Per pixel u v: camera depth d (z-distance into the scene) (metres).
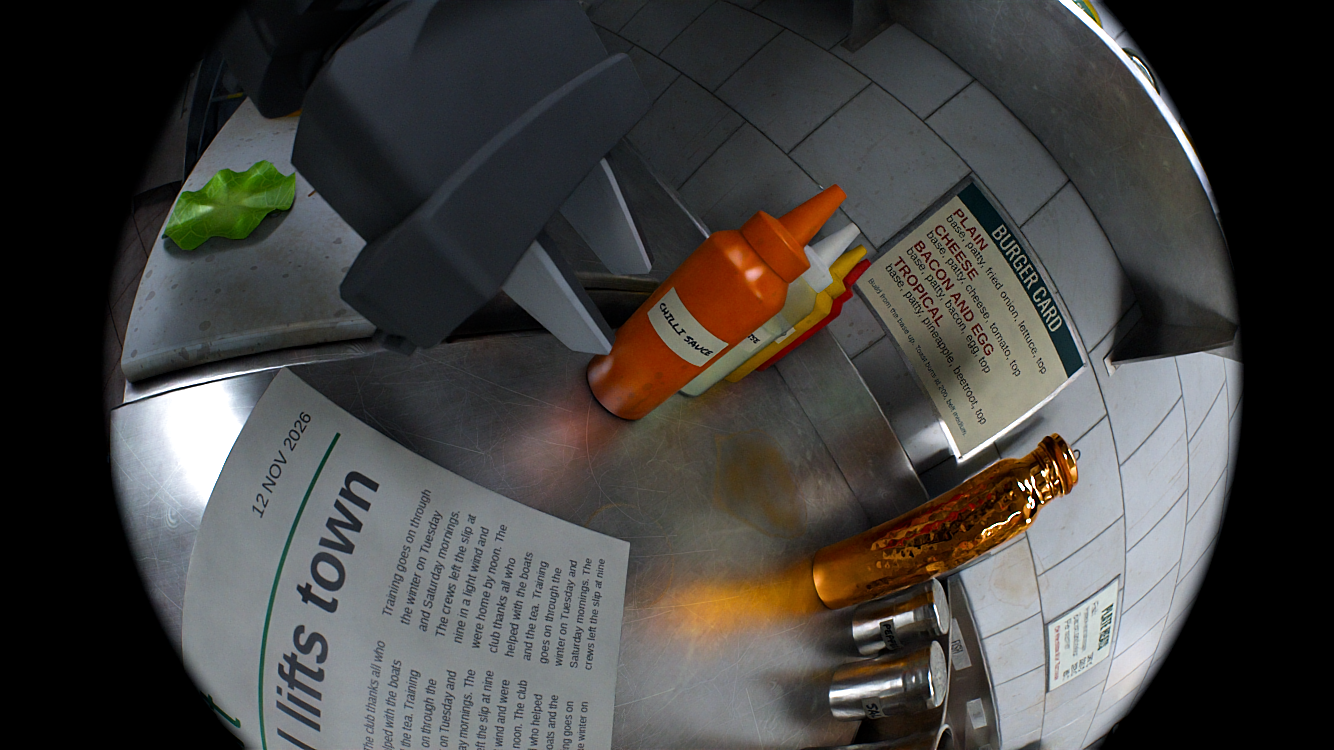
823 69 0.389
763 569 0.253
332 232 0.148
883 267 0.413
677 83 0.537
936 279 0.372
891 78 0.334
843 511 0.411
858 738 0.190
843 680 0.207
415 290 0.056
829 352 0.466
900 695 0.158
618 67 0.080
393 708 0.057
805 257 0.175
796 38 0.393
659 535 0.211
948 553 0.204
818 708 0.187
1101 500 0.219
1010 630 0.301
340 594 0.072
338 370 0.125
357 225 0.059
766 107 0.460
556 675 0.109
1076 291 0.244
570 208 0.124
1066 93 0.106
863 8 0.266
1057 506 0.278
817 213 0.163
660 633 0.167
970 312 0.351
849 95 0.381
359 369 0.135
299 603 0.056
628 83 0.086
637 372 0.219
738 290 0.175
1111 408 0.216
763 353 0.357
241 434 0.064
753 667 0.185
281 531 0.065
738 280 0.173
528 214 0.069
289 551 0.064
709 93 0.508
